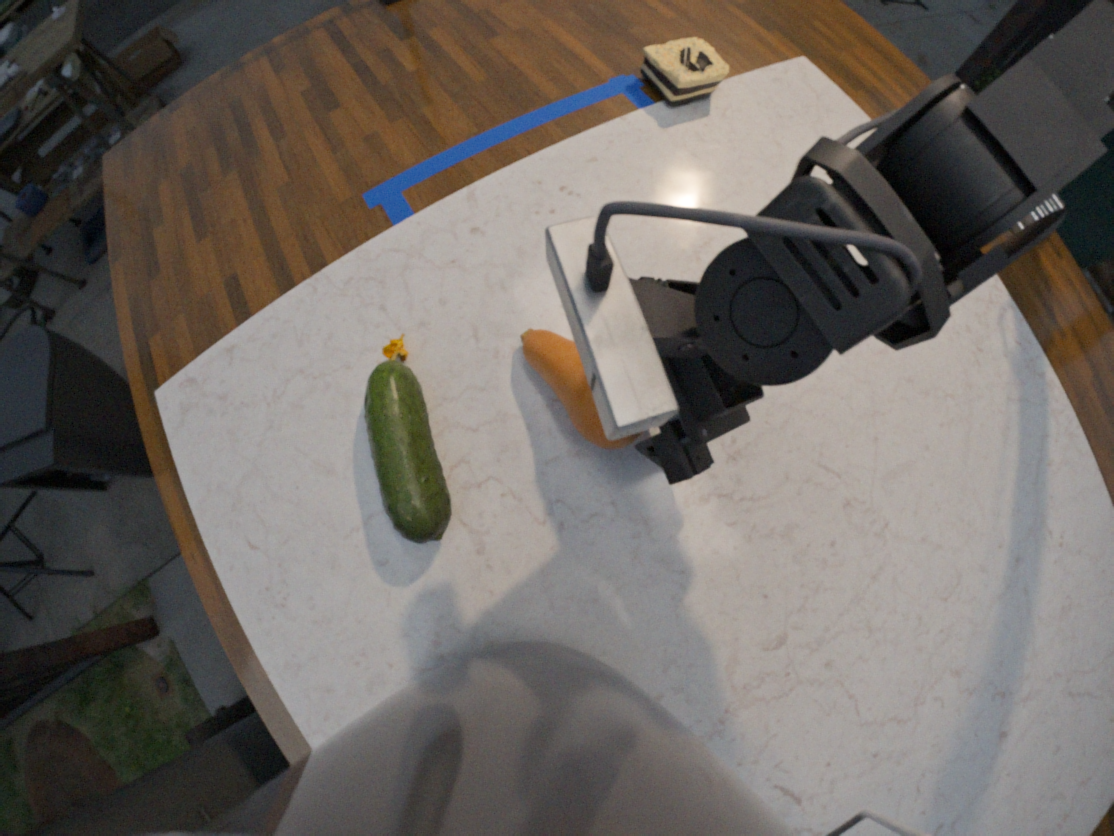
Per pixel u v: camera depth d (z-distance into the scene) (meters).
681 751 0.127
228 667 1.023
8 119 0.973
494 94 0.410
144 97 1.539
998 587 0.299
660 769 0.106
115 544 1.089
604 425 0.164
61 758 0.897
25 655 0.588
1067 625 0.285
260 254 0.370
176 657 1.025
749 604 0.304
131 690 0.997
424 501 0.277
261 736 0.573
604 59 0.423
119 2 1.894
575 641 0.300
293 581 0.307
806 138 0.401
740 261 0.143
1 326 1.271
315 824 0.066
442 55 0.426
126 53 1.419
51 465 0.751
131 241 0.379
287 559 0.311
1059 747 0.253
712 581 0.309
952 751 0.266
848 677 0.289
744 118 0.404
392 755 0.102
